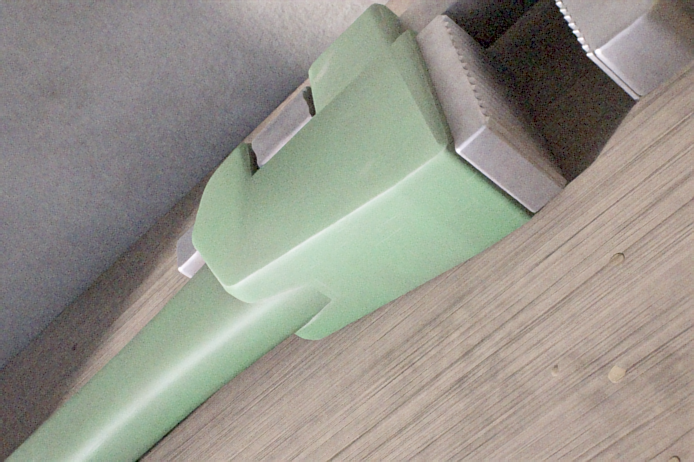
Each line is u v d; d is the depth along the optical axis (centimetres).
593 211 24.4
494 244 26.3
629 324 22.0
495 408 23.6
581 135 26.0
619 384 21.5
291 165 28.7
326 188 26.9
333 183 26.7
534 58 28.9
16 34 37.7
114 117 40.0
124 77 39.1
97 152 40.8
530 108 27.4
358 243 26.3
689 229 22.2
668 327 21.3
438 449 24.2
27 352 43.7
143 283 39.2
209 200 31.2
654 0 22.6
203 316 29.5
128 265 40.9
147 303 38.2
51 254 43.5
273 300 28.0
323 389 28.3
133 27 37.9
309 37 38.8
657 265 22.3
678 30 23.0
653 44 23.1
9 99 39.1
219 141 41.1
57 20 37.5
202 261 32.0
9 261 43.5
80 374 39.2
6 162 40.7
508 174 24.6
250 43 38.8
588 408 21.7
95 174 41.4
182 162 41.5
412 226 25.7
